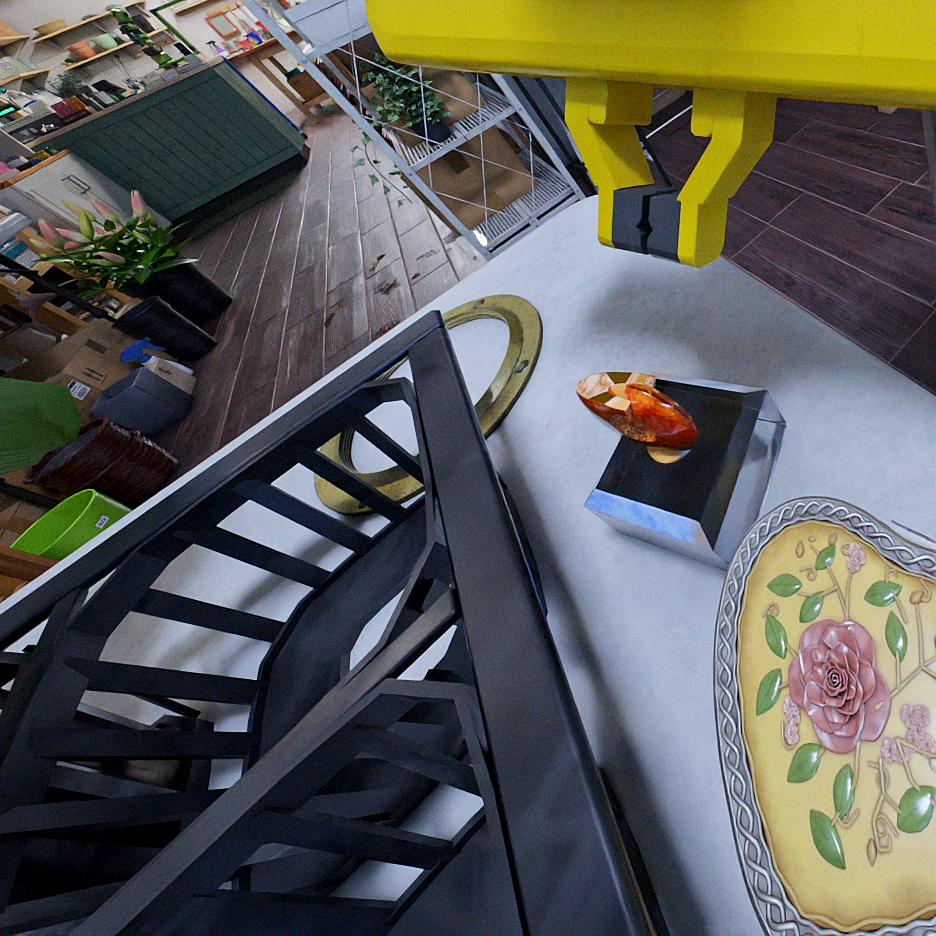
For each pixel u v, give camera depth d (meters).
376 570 0.194
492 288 0.328
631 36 0.113
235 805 0.097
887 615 0.110
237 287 2.568
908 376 0.974
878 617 0.110
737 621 0.118
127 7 5.879
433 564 0.125
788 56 0.100
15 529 1.307
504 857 0.079
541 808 0.081
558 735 0.088
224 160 3.975
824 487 0.165
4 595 1.108
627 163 0.141
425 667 0.165
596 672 0.148
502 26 0.128
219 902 0.097
